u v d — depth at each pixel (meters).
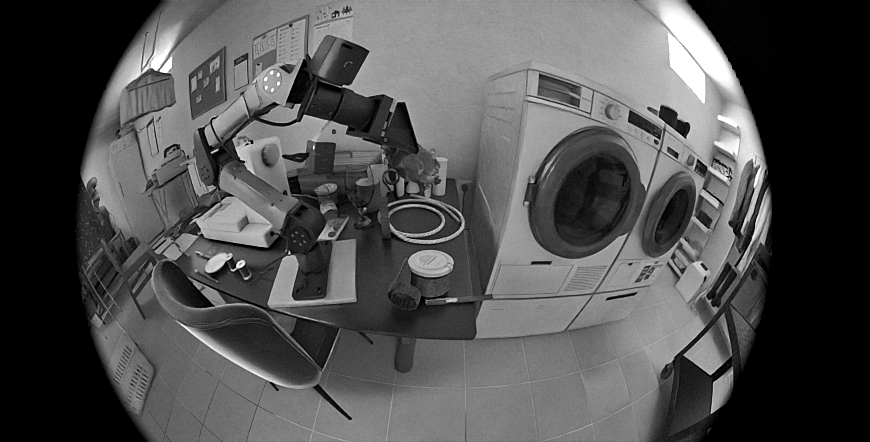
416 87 0.944
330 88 0.242
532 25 0.663
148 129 0.817
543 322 0.942
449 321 0.371
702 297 0.820
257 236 0.489
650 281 0.769
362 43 0.801
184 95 0.772
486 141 0.895
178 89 0.713
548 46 0.718
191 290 0.364
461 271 0.480
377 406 0.729
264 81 0.201
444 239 0.566
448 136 1.083
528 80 0.408
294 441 0.496
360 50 0.209
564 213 0.927
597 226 0.674
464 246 0.557
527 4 0.587
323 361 0.507
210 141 0.244
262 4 0.526
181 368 0.515
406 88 0.949
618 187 0.581
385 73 0.903
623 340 0.863
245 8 0.501
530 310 0.880
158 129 0.873
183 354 0.600
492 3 0.623
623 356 0.772
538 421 0.617
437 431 0.638
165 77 0.374
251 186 0.319
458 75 0.892
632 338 0.851
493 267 0.741
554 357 0.895
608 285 0.781
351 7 0.660
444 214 0.692
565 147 0.466
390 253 0.528
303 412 0.636
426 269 0.377
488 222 0.850
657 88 0.614
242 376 0.685
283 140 1.113
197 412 0.362
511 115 0.555
